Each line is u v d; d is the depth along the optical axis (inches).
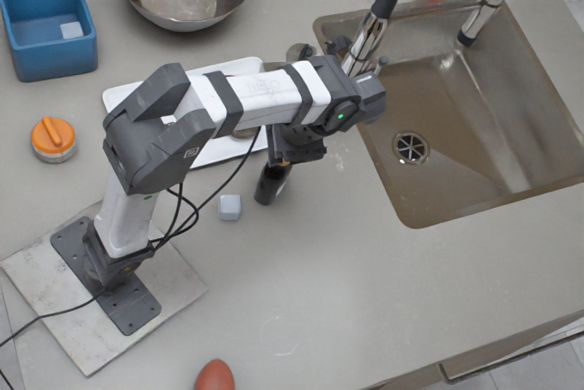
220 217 48.42
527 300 50.57
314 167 51.62
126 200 34.02
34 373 41.76
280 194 50.11
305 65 35.21
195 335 44.66
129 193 32.47
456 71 68.47
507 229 52.76
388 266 49.46
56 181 47.10
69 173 47.53
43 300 43.14
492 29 64.27
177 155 30.54
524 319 49.88
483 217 52.78
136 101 31.13
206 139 30.59
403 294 48.79
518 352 87.72
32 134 46.40
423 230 51.25
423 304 48.78
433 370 59.88
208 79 31.50
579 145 57.77
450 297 49.43
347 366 45.82
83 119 49.44
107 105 49.48
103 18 53.34
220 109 30.90
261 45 55.30
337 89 35.51
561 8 63.92
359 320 47.33
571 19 63.58
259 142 51.18
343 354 46.11
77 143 48.57
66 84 50.33
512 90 63.74
